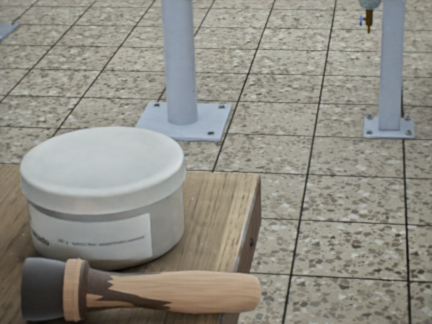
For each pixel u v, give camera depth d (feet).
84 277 1.639
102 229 1.780
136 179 1.796
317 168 8.655
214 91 10.425
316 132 9.366
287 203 8.078
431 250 7.328
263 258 7.301
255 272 7.127
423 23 12.323
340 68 10.941
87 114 9.957
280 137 9.287
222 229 1.953
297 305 6.725
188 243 1.907
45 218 1.810
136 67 11.184
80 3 13.631
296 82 10.590
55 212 1.789
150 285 1.651
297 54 11.413
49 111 10.062
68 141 1.962
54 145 1.946
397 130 9.275
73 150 1.921
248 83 10.609
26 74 11.089
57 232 1.804
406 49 11.450
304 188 8.313
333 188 8.296
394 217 7.806
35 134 9.537
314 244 7.463
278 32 12.179
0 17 13.143
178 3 9.039
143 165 1.849
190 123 9.549
